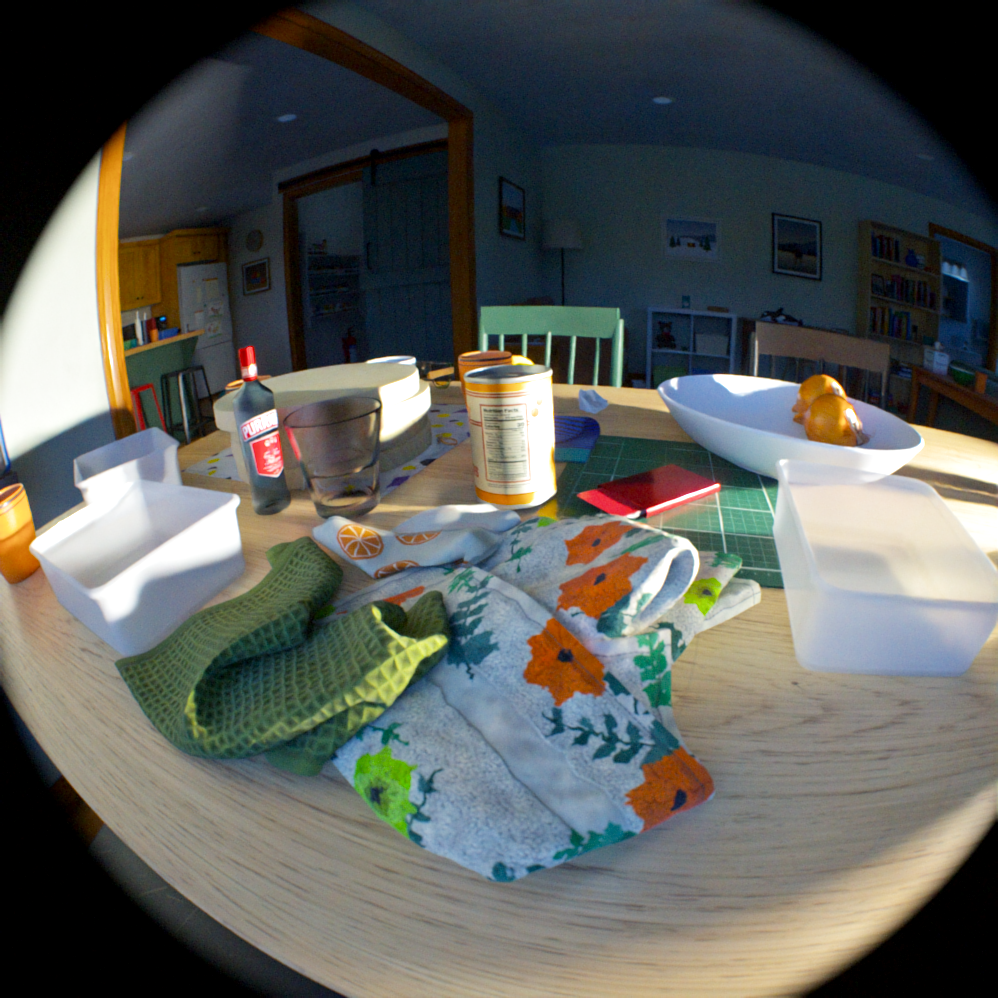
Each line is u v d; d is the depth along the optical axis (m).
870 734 0.185
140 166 2.096
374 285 3.711
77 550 0.356
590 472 0.495
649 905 0.130
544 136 3.517
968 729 0.166
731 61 1.670
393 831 0.162
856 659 0.235
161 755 0.175
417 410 0.533
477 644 0.220
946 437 0.671
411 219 3.411
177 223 4.200
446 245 3.448
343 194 4.455
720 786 0.177
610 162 3.783
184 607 0.290
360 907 0.128
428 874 0.145
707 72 1.885
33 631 0.234
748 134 2.861
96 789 0.141
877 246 3.141
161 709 0.195
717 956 0.105
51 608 0.265
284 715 0.175
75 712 0.181
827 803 0.156
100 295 0.728
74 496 0.771
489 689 0.198
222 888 0.120
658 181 3.756
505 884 0.142
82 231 0.619
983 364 4.650
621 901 0.133
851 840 0.136
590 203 4.019
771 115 2.338
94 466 0.824
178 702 0.201
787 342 1.023
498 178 3.012
